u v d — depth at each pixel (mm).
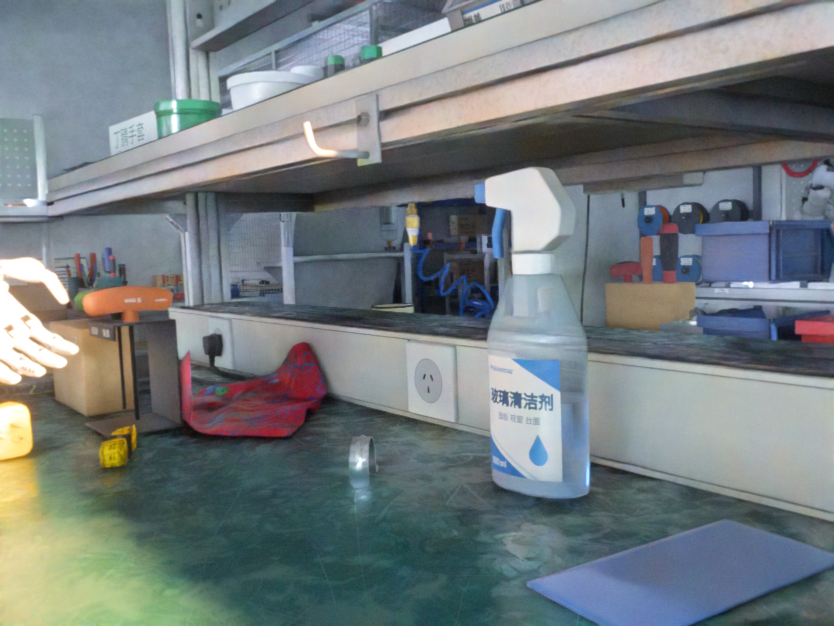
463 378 871
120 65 6198
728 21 386
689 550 516
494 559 521
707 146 964
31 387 1292
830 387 555
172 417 962
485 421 848
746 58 368
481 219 8278
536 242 636
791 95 617
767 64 369
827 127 652
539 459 635
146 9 6299
